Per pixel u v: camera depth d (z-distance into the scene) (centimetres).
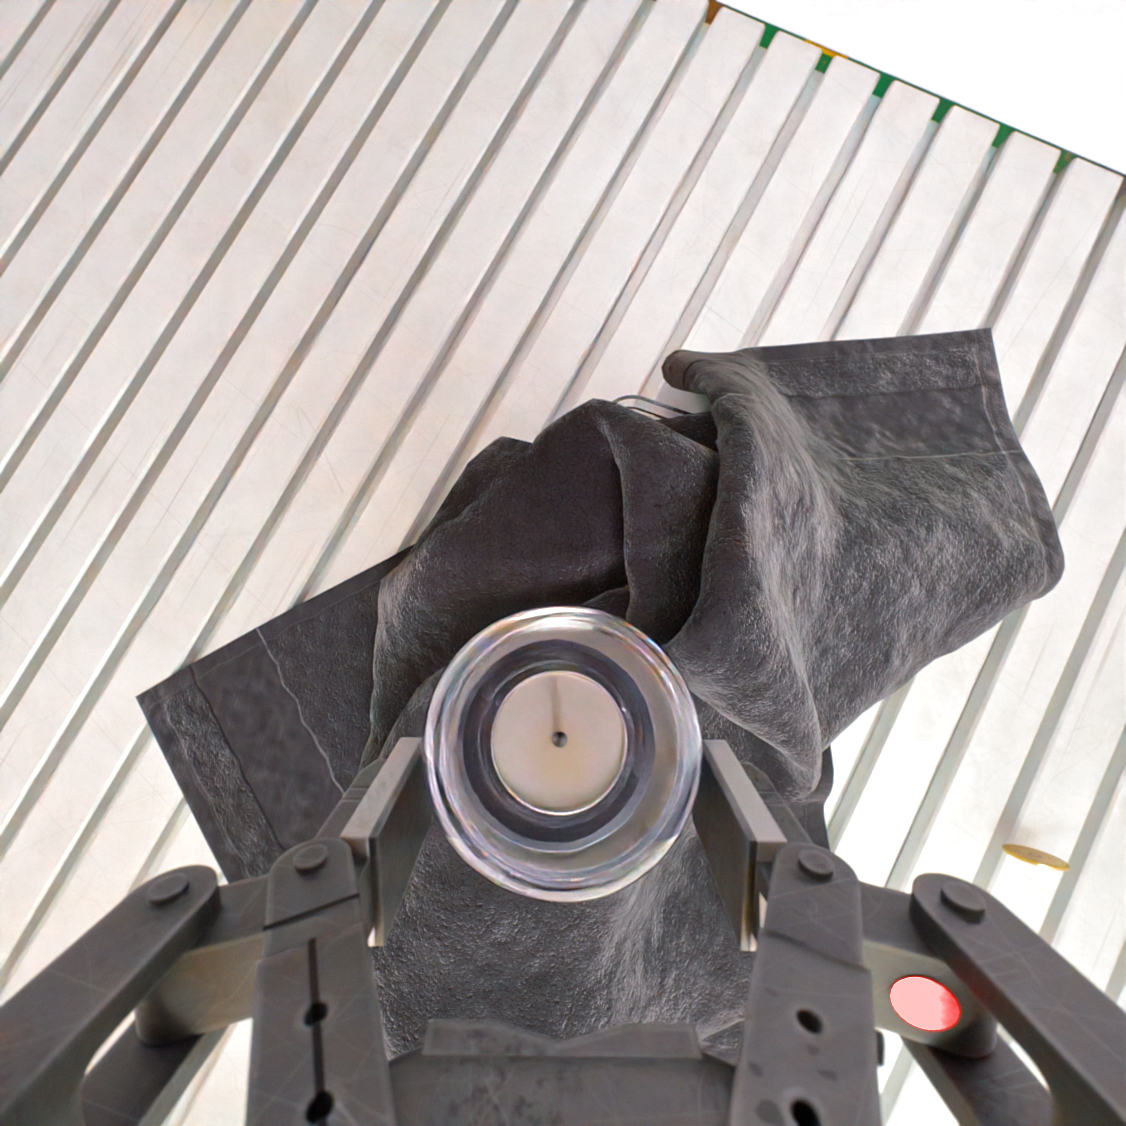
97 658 29.0
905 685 28.1
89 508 30.0
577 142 31.8
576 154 31.7
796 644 22.1
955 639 26.3
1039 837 26.9
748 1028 5.2
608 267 30.9
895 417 29.0
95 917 27.5
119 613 29.3
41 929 27.6
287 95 32.6
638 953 23.3
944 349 29.4
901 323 30.1
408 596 23.5
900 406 29.1
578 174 31.6
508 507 22.9
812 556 22.9
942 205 30.8
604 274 30.8
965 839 26.9
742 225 32.2
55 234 32.0
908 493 26.5
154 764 28.3
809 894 7.5
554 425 22.1
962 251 30.5
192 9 33.5
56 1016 5.8
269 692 28.2
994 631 28.1
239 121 33.3
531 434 29.9
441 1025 5.9
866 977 5.7
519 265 31.0
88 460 30.9
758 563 18.6
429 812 12.3
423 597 23.1
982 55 29.0
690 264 30.8
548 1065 5.4
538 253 31.1
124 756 28.5
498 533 22.6
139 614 29.8
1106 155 30.3
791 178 31.2
